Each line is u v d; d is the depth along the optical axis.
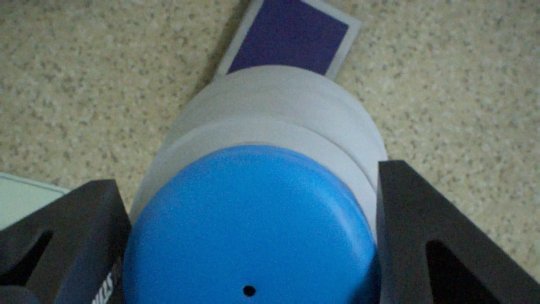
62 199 0.126
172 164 0.143
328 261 0.118
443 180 0.475
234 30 0.459
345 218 0.118
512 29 0.468
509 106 0.473
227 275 0.119
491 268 0.115
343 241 0.118
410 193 0.125
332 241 0.118
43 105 0.457
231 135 0.141
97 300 0.116
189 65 0.459
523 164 0.477
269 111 0.143
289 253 0.118
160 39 0.457
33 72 0.454
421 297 0.113
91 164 0.462
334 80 0.465
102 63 0.456
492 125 0.473
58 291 0.100
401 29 0.464
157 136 0.463
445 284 0.125
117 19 0.454
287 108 0.149
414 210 0.123
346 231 0.118
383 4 0.462
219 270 0.119
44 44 0.453
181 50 0.458
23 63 0.453
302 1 0.446
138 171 0.464
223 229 0.118
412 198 0.124
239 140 0.140
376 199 0.137
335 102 0.182
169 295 0.120
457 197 0.477
